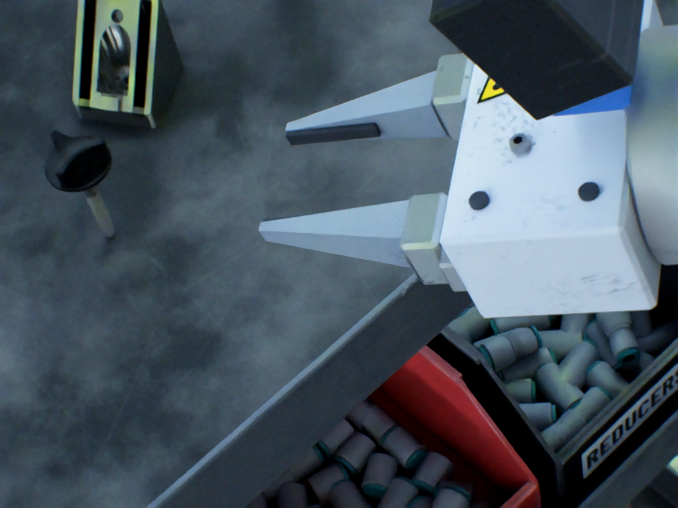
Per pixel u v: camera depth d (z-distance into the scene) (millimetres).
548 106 441
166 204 774
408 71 797
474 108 507
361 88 796
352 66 804
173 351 727
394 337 690
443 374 951
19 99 824
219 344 726
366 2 826
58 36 845
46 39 845
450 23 422
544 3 410
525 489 958
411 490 1009
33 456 708
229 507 673
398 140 775
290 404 661
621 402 980
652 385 1000
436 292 693
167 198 775
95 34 793
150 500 688
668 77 467
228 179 776
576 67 427
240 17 833
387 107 540
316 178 769
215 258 752
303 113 792
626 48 429
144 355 728
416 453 1021
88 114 806
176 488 639
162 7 786
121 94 808
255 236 756
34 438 713
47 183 791
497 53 428
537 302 497
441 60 538
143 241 763
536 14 413
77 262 762
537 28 418
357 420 1043
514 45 424
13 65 838
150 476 694
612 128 482
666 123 463
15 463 707
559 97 437
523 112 498
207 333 730
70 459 704
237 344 724
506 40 423
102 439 707
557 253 475
